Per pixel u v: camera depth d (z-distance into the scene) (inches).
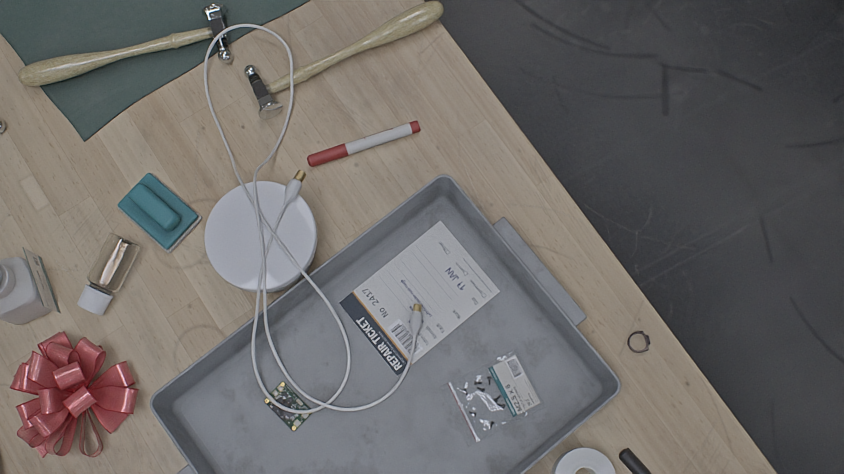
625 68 79.93
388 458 39.00
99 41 43.80
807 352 73.93
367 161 42.35
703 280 75.39
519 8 81.37
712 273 75.53
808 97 79.18
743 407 72.91
